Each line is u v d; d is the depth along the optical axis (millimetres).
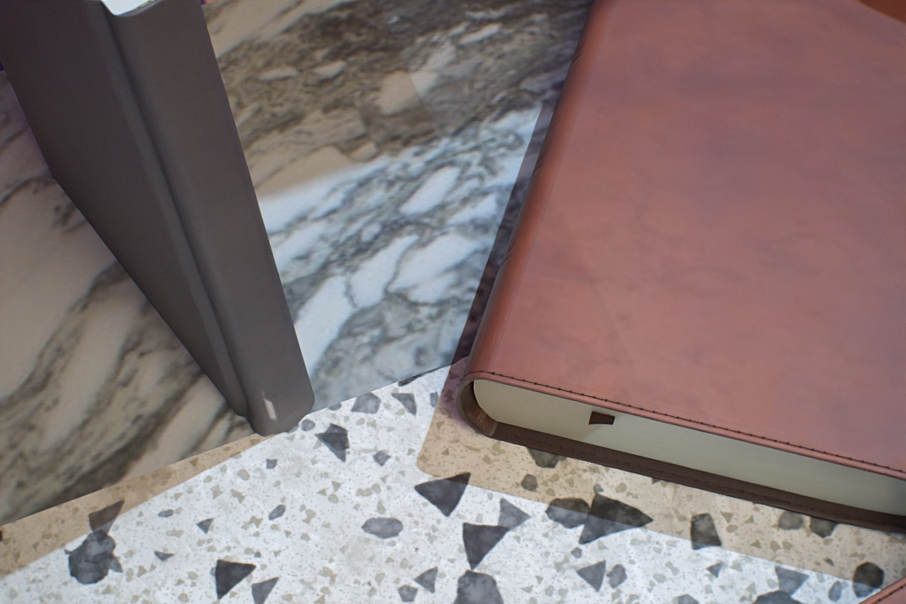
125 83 460
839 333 571
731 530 585
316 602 583
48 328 648
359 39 709
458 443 610
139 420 625
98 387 633
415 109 689
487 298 641
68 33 475
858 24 638
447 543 590
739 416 558
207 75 461
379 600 582
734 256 590
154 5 430
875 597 523
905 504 570
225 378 598
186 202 497
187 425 622
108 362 638
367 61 703
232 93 700
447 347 631
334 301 645
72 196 667
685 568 580
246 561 592
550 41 702
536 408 592
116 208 586
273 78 702
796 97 623
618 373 569
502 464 604
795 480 579
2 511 610
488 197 664
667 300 582
